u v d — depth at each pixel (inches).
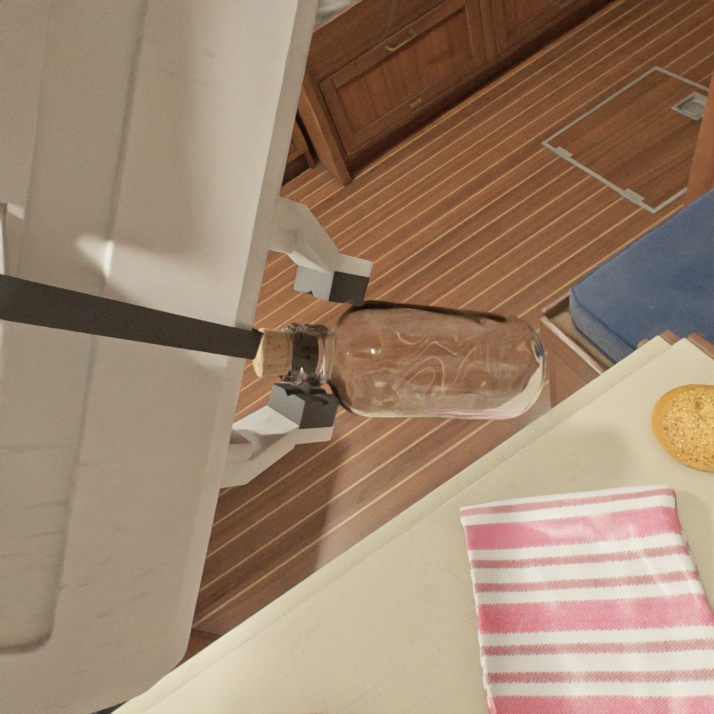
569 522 17.51
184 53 4.34
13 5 3.41
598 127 66.70
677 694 14.64
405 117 73.63
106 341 4.60
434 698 16.75
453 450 51.38
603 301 33.22
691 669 14.74
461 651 17.17
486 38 71.53
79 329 3.99
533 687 15.69
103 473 4.94
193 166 4.64
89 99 4.09
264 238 5.33
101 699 5.65
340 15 60.98
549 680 15.68
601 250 57.57
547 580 16.97
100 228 4.40
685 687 14.63
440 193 69.42
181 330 4.76
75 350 4.56
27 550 4.79
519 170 67.17
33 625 5.04
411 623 18.03
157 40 4.18
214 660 20.44
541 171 65.95
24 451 4.53
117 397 4.81
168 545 5.63
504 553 17.70
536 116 71.15
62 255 4.28
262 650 19.08
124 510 5.18
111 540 5.19
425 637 17.69
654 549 16.25
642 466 18.27
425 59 69.70
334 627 18.72
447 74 72.40
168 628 5.96
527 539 17.77
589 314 33.21
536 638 16.28
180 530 5.67
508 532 17.98
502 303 58.05
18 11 3.46
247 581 51.12
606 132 65.87
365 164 77.05
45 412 4.54
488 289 59.54
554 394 44.79
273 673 18.58
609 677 15.29
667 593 15.78
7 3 3.34
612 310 32.74
